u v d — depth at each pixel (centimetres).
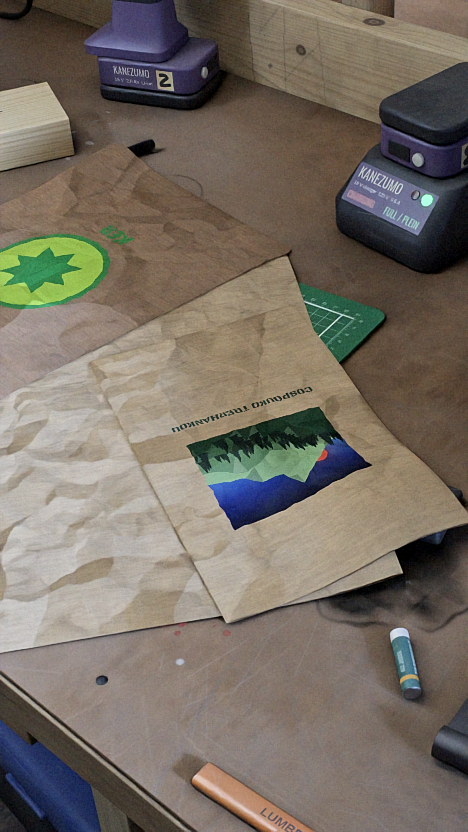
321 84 123.8
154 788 65.5
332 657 71.4
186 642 72.9
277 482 82.1
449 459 83.6
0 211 112.4
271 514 80.0
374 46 116.7
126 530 80.1
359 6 123.4
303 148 118.3
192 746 67.3
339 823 63.2
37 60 137.8
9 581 77.3
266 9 123.9
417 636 72.1
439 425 86.3
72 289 101.2
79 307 99.1
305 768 65.8
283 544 77.9
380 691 69.3
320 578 75.4
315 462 82.9
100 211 110.9
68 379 92.2
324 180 113.3
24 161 118.7
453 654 71.0
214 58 126.6
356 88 120.9
